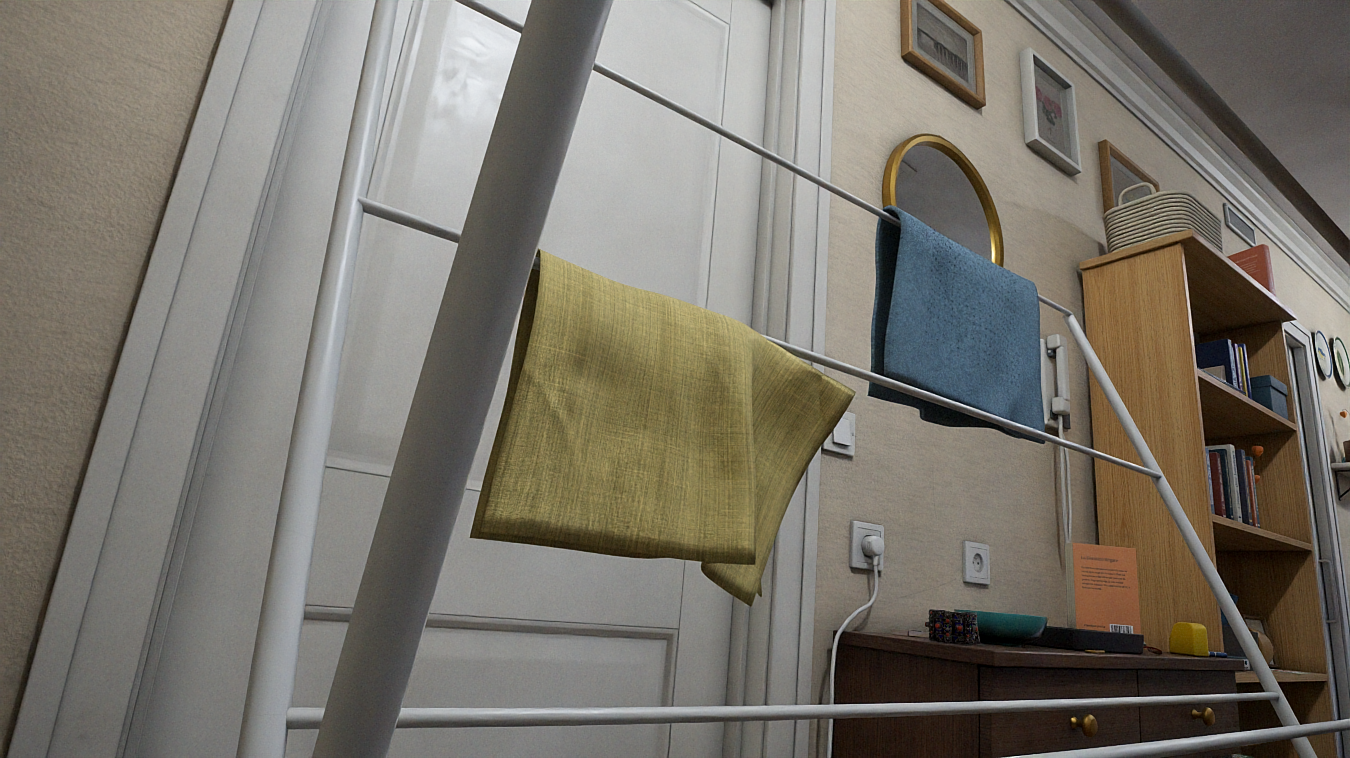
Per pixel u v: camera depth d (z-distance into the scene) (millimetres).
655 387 423
